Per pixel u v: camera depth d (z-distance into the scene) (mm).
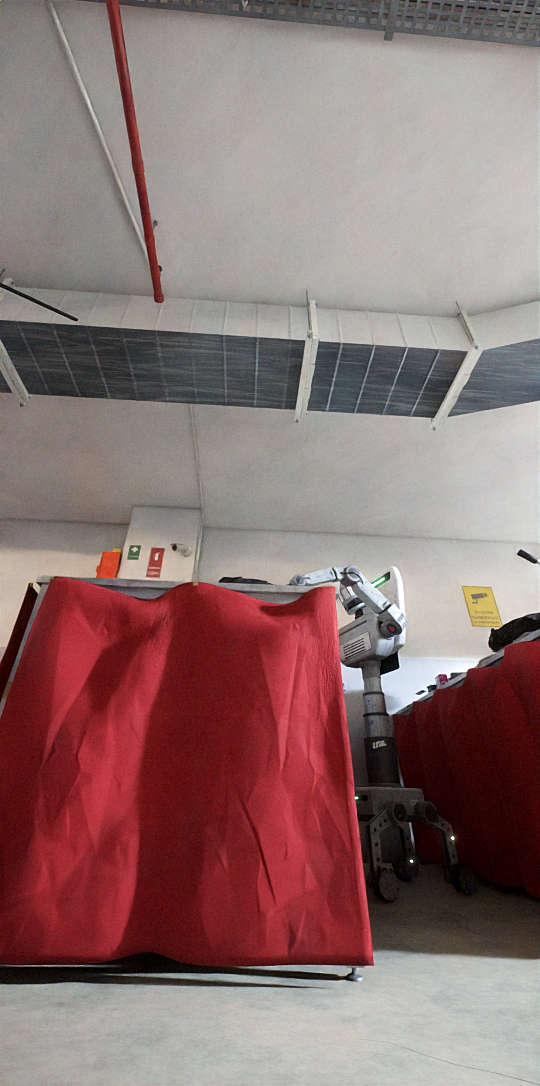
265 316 2142
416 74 1557
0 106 1645
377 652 2297
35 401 2859
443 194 1861
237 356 2128
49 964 860
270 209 1917
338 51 1512
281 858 954
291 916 906
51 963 860
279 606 1348
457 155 1749
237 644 1198
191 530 3741
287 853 961
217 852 957
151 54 1525
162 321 2060
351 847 978
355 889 936
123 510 3915
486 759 1972
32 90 1607
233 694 1126
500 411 2875
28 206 1921
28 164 1794
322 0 1380
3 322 1994
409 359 2128
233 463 3353
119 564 3510
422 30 1430
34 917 883
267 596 1375
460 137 1702
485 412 2884
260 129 1690
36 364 2181
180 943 887
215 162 1779
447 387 2267
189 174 1815
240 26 1467
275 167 1791
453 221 1946
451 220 1943
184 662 1210
